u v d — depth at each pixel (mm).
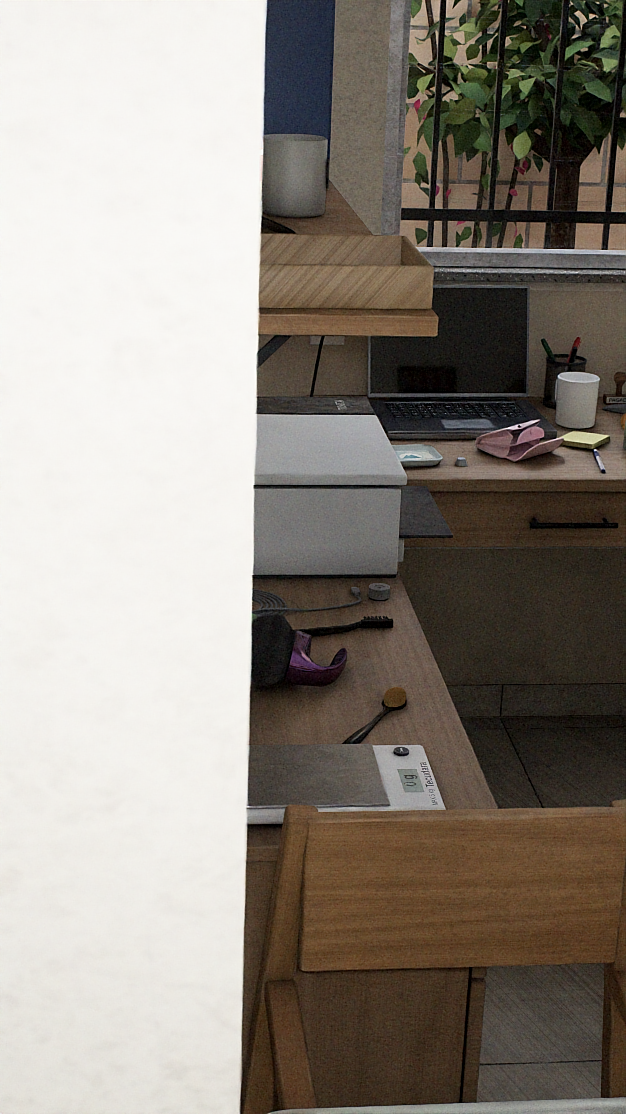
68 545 483
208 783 512
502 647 3880
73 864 517
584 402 3422
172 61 442
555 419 3471
